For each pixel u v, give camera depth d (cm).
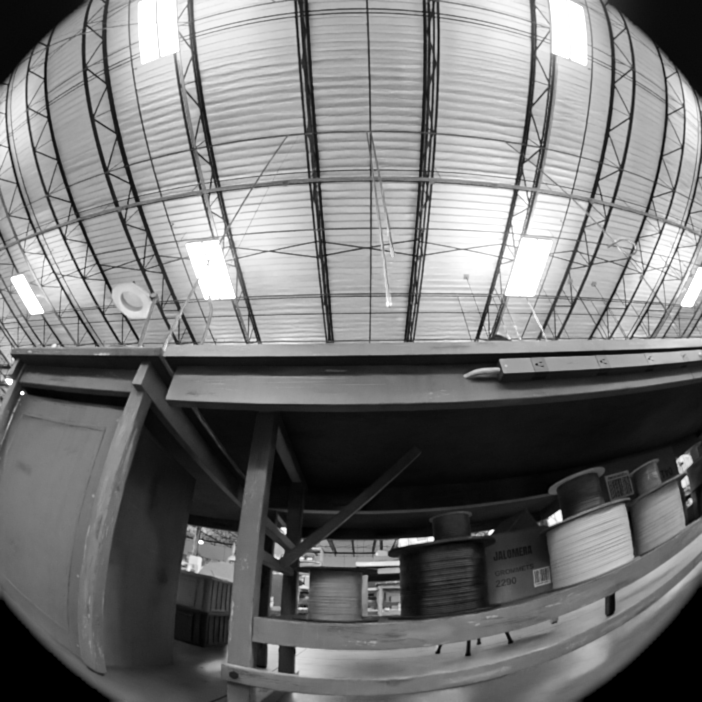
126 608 58.0
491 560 85.7
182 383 77.4
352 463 120.0
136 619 59.9
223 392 75.5
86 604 39.5
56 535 53.2
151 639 61.9
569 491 82.5
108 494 58.4
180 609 123.1
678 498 62.6
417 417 96.3
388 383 75.9
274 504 134.2
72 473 65.7
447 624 51.1
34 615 31.9
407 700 55.1
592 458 129.5
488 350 76.0
